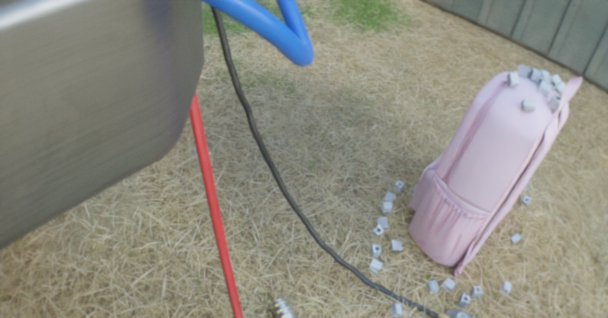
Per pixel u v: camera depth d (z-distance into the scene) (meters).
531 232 0.855
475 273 0.761
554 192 0.964
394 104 1.196
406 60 1.427
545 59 1.638
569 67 1.579
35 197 0.227
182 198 0.846
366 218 0.838
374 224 0.842
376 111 1.159
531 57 1.624
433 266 0.751
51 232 0.747
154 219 0.796
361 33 1.543
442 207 0.690
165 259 0.736
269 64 1.286
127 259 0.725
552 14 1.527
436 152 1.043
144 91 0.253
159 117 0.277
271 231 0.794
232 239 0.787
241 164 0.936
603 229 0.874
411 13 1.795
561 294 0.726
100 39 0.208
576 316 0.676
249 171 0.934
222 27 0.514
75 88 0.212
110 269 0.704
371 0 1.879
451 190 0.677
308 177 0.934
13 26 0.165
